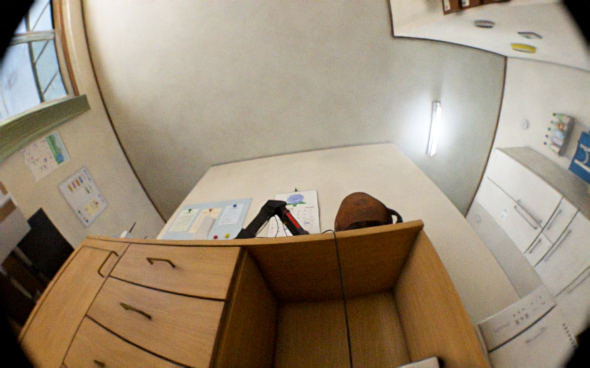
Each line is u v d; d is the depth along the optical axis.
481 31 0.692
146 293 0.376
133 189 2.287
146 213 2.505
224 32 1.407
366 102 1.799
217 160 2.228
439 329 0.310
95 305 0.314
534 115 1.063
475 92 1.560
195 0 1.170
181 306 0.350
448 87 1.594
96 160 1.636
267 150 2.148
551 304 0.192
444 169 2.198
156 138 2.042
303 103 1.838
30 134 0.658
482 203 1.627
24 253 0.492
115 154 1.964
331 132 2.007
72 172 1.270
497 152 1.320
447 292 0.309
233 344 0.324
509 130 1.521
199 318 0.326
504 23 0.425
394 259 0.547
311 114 1.902
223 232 1.193
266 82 1.718
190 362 0.237
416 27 0.989
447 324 0.284
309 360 0.513
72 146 1.259
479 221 2.316
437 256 0.383
